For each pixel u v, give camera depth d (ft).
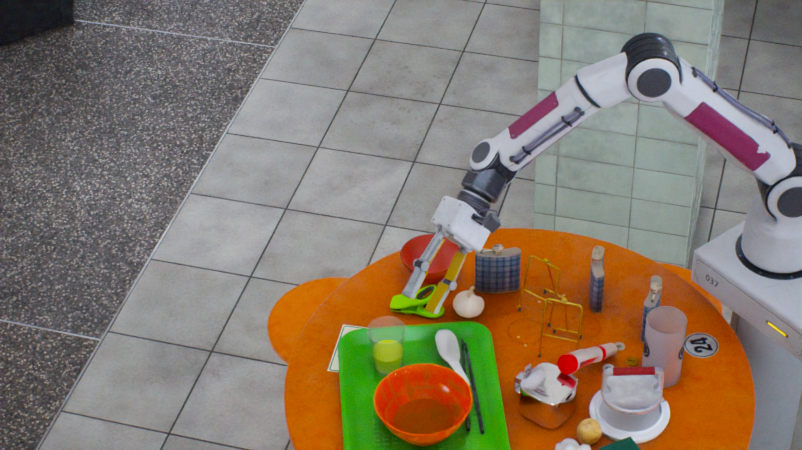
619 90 9.263
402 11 17.858
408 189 15.465
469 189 9.633
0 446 13.049
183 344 13.919
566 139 13.536
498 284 10.638
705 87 9.342
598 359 10.022
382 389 9.726
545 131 9.448
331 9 17.926
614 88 9.253
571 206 13.979
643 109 13.125
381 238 14.927
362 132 16.174
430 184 15.515
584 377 10.082
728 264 10.195
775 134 9.586
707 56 12.638
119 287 14.498
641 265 10.868
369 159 15.836
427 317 10.534
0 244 14.993
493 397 9.889
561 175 13.793
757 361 10.628
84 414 13.308
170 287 14.482
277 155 15.922
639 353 10.230
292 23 17.729
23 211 15.357
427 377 9.853
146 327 14.092
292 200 15.381
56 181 15.697
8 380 13.627
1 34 17.458
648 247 14.030
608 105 9.343
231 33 17.610
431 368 9.832
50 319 14.196
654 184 13.578
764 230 9.956
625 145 13.405
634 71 9.165
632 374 9.563
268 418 13.233
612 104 9.353
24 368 13.734
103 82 16.964
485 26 17.588
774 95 16.500
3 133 16.324
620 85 9.242
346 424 9.725
